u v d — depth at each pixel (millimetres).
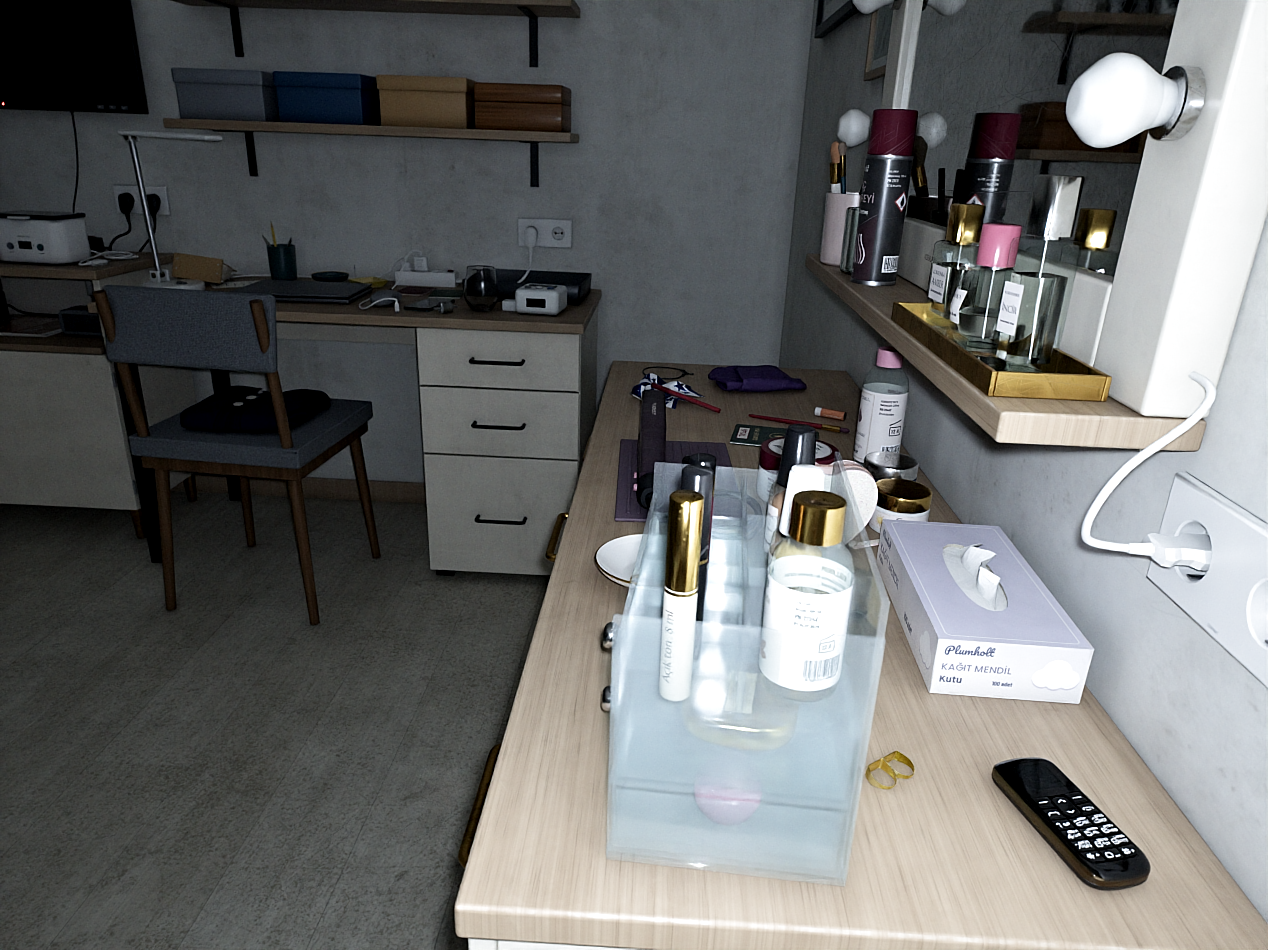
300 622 2166
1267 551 489
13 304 2680
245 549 2534
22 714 1792
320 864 1451
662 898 482
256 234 2611
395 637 2117
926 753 607
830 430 1296
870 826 539
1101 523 689
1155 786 583
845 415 1348
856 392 1516
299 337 2660
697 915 472
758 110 2422
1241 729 515
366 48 2410
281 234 2608
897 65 1225
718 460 1146
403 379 2757
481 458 2257
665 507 994
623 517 963
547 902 477
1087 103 516
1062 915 480
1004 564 780
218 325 1858
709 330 2655
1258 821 497
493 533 2335
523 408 2202
